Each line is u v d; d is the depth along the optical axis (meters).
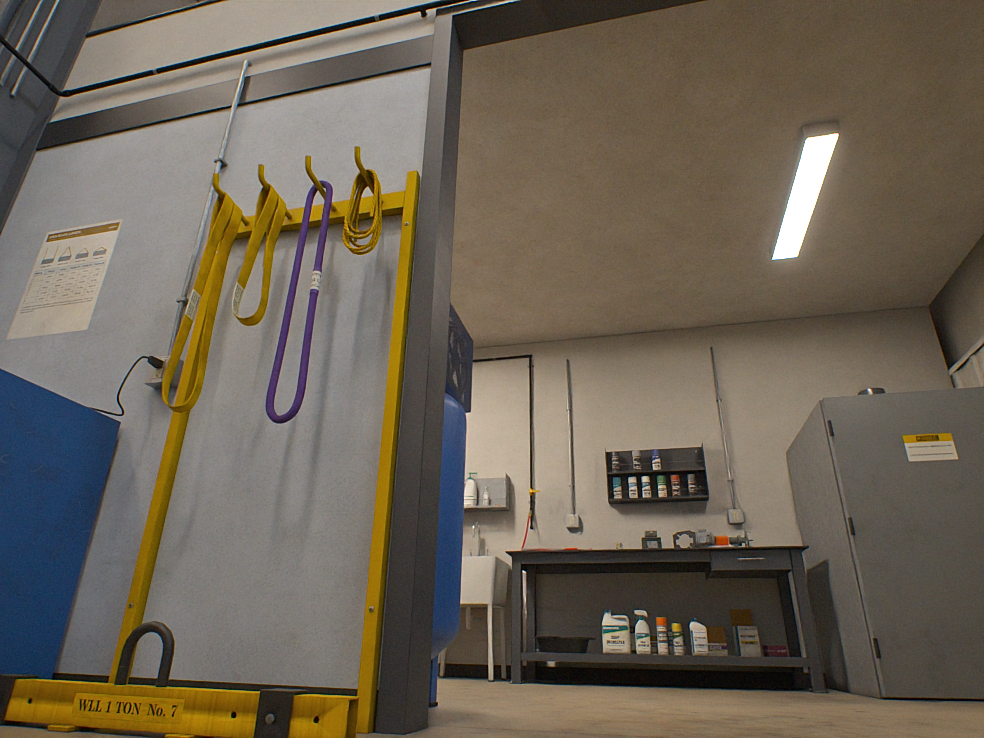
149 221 2.659
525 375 5.912
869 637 3.376
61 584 1.927
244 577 1.867
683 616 4.738
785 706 2.703
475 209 4.225
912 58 3.063
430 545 1.871
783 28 2.941
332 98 2.688
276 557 1.868
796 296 5.137
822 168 3.676
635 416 5.479
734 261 4.704
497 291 5.181
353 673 1.672
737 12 2.874
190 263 2.431
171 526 2.005
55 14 3.395
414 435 1.902
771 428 5.145
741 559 4.124
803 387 5.216
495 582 4.643
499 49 3.090
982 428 3.594
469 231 4.448
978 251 4.643
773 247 4.439
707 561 4.219
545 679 4.794
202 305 2.319
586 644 4.386
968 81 3.174
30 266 2.742
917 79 3.175
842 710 2.531
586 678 4.726
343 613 1.746
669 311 5.413
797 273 4.829
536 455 5.560
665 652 4.124
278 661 1.736
